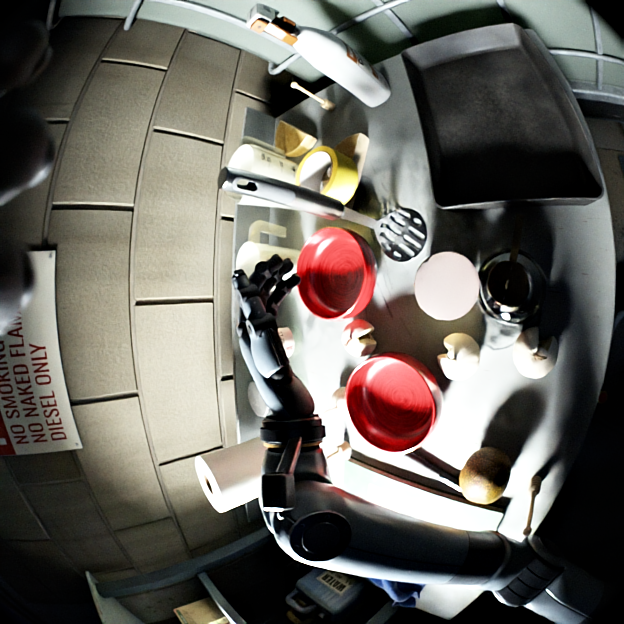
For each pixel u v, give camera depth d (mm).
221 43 463
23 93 164
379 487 387
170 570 444
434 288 273
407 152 335
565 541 469
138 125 404
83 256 388
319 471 208
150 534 486
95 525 380
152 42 336
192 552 576
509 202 210
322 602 441
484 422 280
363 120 382
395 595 307
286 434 215
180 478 563
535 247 223
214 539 634
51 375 349
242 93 561
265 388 233
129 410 477
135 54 323
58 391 359
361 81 295
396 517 162
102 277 422
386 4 219
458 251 302
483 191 260
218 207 585
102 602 231
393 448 340
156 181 467
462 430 303
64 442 359
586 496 480
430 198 321
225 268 614
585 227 167
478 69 206
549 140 172
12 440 263
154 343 514
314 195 220
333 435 489
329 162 405
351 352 408
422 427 333
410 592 309
